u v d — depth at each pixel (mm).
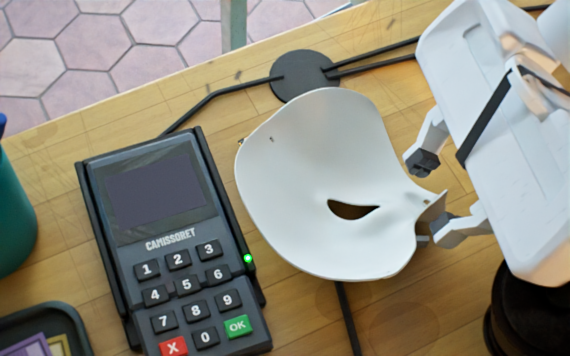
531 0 702
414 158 554
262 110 632
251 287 532
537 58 511
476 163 496
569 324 476
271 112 631
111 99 629
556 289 475
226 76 645
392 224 549
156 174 564
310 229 554
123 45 1815
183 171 567
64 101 1737
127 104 627
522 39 495
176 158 571
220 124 623
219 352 508
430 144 556
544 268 442
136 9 1866
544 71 510
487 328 553
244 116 628
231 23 1398
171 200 556
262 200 542
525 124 478
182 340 508
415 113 638
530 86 471
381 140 621
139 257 535
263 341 513
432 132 553
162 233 545
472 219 497
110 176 562
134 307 521
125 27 1843
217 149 613
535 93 469
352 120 623
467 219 500
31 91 1745
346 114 622
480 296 569
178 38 1833
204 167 572
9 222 513
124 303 530
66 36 1819
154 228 545
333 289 565
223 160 609
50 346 528
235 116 628
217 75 645
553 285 459
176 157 572
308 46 663
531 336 476
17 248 540
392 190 594
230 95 636
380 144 620
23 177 593
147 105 628
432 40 558
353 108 624
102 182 559
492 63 512
